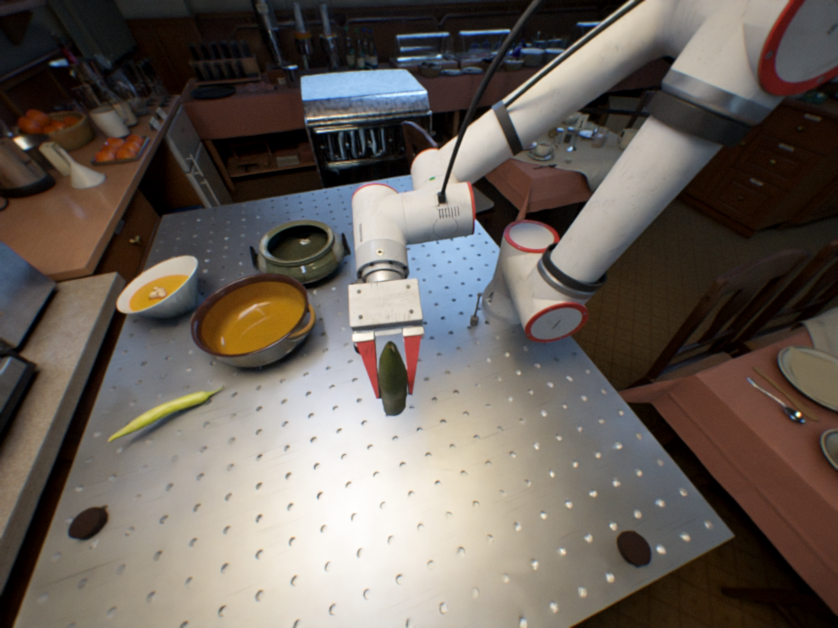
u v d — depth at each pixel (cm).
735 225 251.5
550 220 264.0
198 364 69.0
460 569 46.0
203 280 86.7
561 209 275.3
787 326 132.3
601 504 51.4
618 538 47.7
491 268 89.8
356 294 40.6
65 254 92.7
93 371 74.5
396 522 49.8
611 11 390.8
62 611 43.1
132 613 43.0
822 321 94.2
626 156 39.9
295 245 94.3
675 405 90.0
